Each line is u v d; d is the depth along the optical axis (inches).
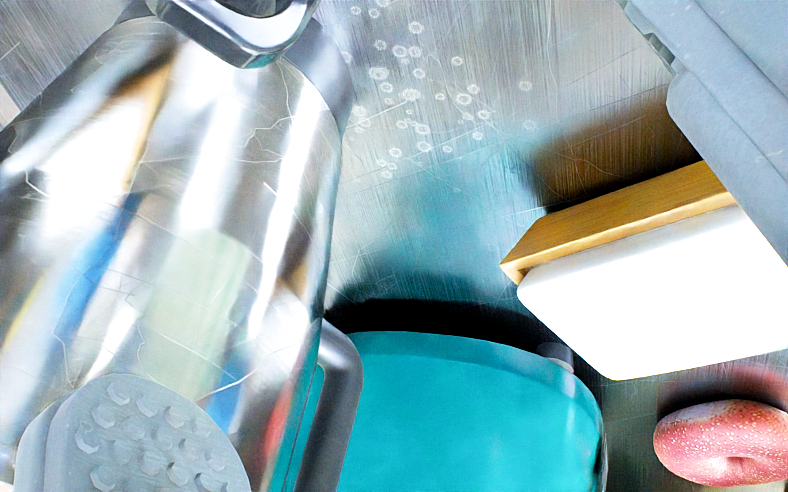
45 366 9.32
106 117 11.67
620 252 14.90
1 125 18.49
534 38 14.00
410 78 15.28
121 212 10.61
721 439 20.63
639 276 16.66
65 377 9.32
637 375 17.43
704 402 21.43
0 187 10.81
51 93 12.57
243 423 10.58
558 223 16.43
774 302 15.76
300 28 6.45
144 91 12.11
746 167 2.22
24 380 9.18
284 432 11.53
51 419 3.98
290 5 6.48
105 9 15.65
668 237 14.35
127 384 4.31
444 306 20.72
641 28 2.77
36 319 9.59
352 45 14.99
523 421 19.61
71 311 9.74
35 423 4.01
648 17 2.66
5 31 16.70
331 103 14.69
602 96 14.61
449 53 14.64
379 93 15.73
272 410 11.17
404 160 16.99
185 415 4.50
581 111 14.98
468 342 20.57
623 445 24.15
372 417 20.02
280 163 12.57
